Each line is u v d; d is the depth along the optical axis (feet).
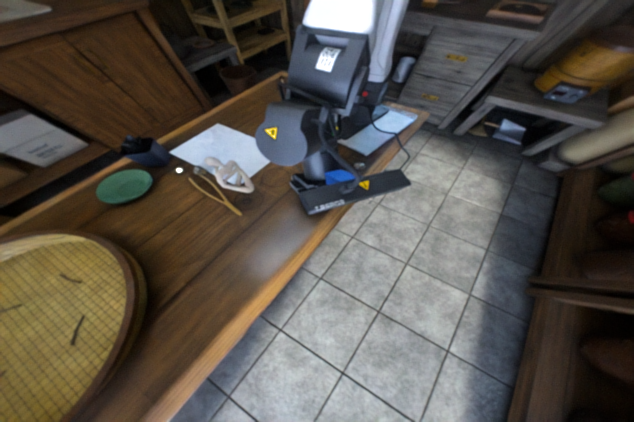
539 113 3.679
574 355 2.372
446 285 3.106
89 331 0.913
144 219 1.233
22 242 1.066
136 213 1.253
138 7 3.106
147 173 1.340
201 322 0.939
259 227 1.195
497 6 3.311
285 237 1.160
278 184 1.363
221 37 5.950
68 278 1.031
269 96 1.925
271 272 1.056
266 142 0.599
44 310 0.960
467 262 3.291
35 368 0.844
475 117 4.350
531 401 2.167
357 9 0.496
